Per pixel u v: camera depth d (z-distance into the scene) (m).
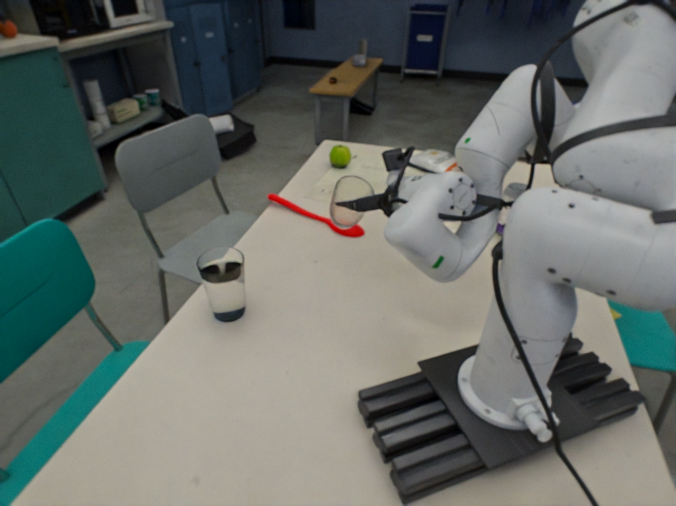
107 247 2.282
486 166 0.604
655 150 0.427
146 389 0.671
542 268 0.451
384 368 0.712
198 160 1.519
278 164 3.209
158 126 3.698
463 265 0.633
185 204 2.680
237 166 3.165
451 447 0.558
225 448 0.594
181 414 0.636
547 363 0.524
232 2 3.962
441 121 4.098
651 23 0.479
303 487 0.553
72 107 2.346
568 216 0.427
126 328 1.801
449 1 5.087
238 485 0.554
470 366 0.647
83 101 3.112
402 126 3.962
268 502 0.537
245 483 0.556
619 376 0.709
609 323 0.810
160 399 0.656
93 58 3.136
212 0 3.869
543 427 0.539
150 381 0.683
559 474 0.574
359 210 0.750
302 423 0.627
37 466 0.866
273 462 0.579
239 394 0.666
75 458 0.580
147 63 3.401
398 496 0.546
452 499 0.544
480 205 0.650
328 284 0.889
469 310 0.832
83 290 0.999
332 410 0.645
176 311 1.890
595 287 0.430
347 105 3.283
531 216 0.444
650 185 0.435
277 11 5.648
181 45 3.359
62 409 0.971
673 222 0.395
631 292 0.408
